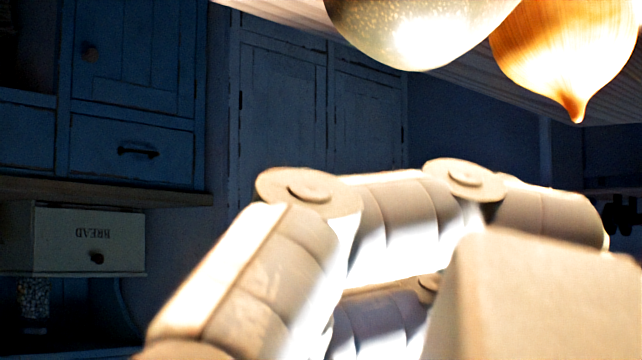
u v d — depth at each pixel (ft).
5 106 6.050
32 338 7.785
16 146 6.114
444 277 0.202
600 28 1.286
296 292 0.331
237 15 7.857
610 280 0.189
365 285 0.465
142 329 8.126
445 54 1.077
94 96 6.736
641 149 10.171
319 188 0.401
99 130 6.758
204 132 7.725
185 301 0.308
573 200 0.457
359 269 0.405
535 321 0.168
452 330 0.175
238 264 0.333
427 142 11.843
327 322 0.424
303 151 8.578
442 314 0.193
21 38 6.817
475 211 0.436
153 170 7.207
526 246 0.196
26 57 6.753
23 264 6.925
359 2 1.021
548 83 1.350
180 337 0.293
